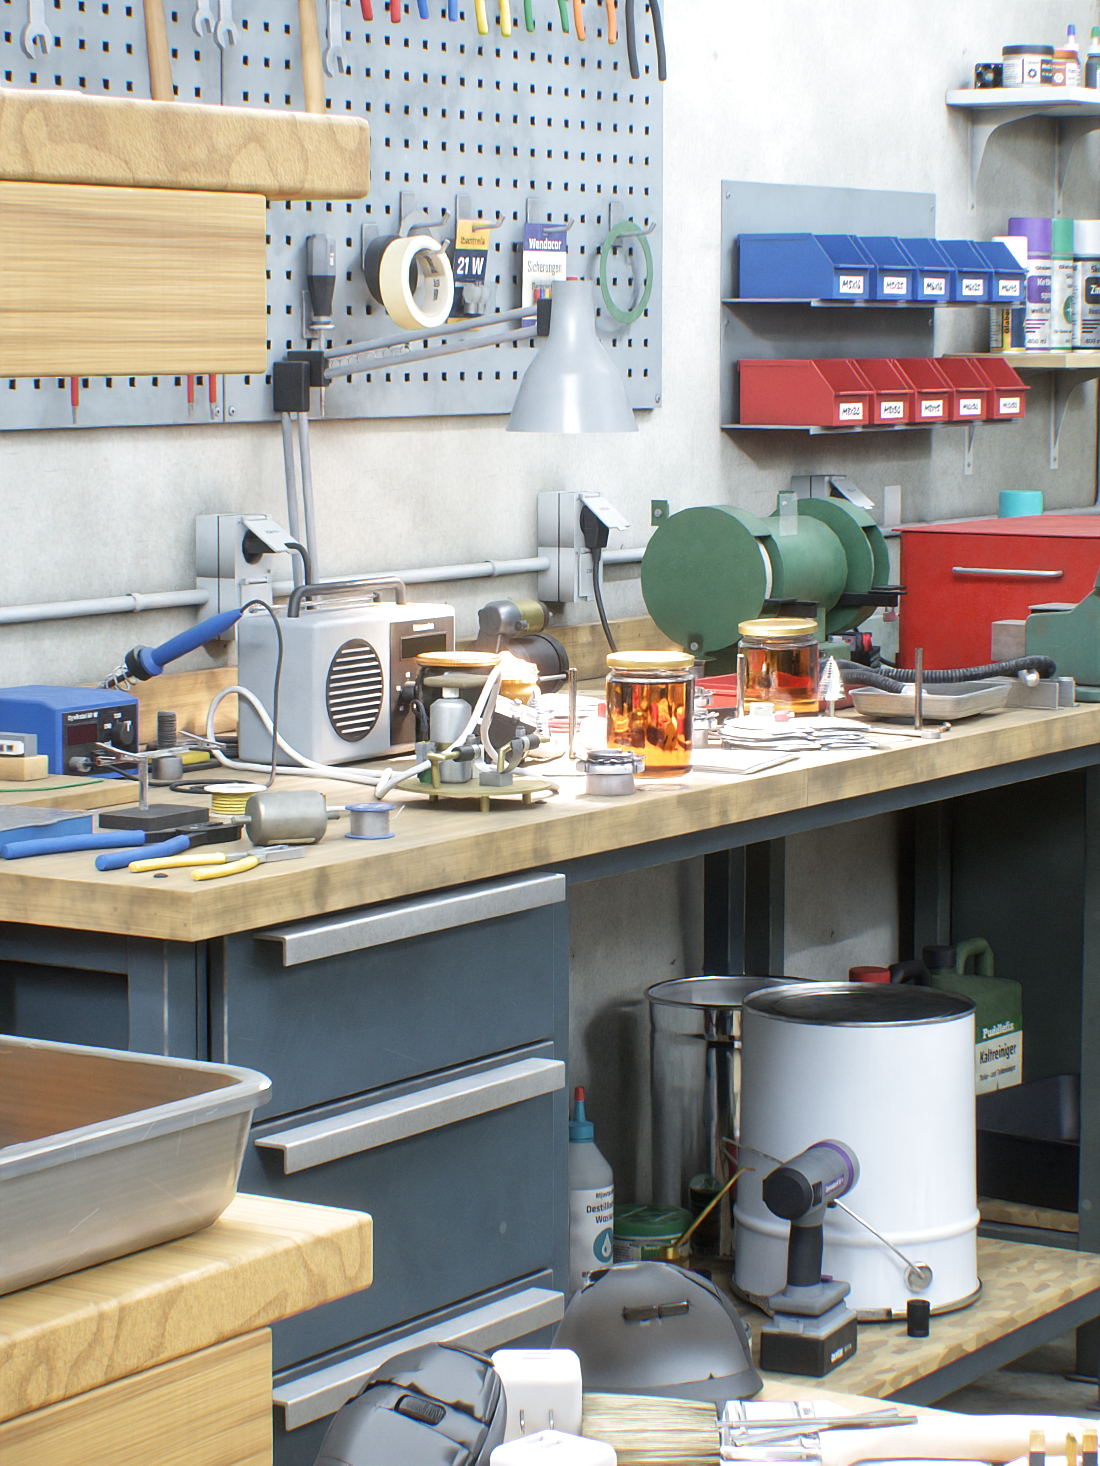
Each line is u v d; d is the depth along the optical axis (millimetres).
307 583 4028
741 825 3793
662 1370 1743
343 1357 3217
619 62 4705
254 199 716
